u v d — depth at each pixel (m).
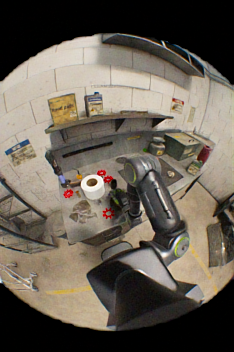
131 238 1.239
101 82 0.468
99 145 0.844
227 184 1.202
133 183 0.273
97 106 0.509
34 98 0.346
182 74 0.482
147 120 0.889
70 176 0.842
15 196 0.699
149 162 0.247
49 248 1.005
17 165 0.588
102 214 0.598
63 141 0.697
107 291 0.107
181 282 0.127
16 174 0.633
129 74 0.463
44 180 0.850
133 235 1.268
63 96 0.349
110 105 0.643
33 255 0.918
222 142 1.066
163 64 0.384
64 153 0.743
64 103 0.383
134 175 0.251
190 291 0.070
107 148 0.912
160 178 0.240
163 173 0.850
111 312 0.065
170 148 1.010
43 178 0.829
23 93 0.264
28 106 0.361
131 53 0.279
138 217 0.420
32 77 0.205
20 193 0.773
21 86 0.208
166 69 0.438
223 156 1.151
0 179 0.502
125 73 0.450
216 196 1.517
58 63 0.215
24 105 0.337
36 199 0.947
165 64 0.383
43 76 0.251
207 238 1.048
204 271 0.656
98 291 0.106
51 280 0.705
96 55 0.257
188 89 0.673
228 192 1.199
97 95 0.453
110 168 0.906
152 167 0.246
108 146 0.900
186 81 0.568
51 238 1.099
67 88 0.412
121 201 0.528
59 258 0.982
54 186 0.965
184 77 0.518
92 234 0.508
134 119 0.828
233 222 0.845
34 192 0.872
